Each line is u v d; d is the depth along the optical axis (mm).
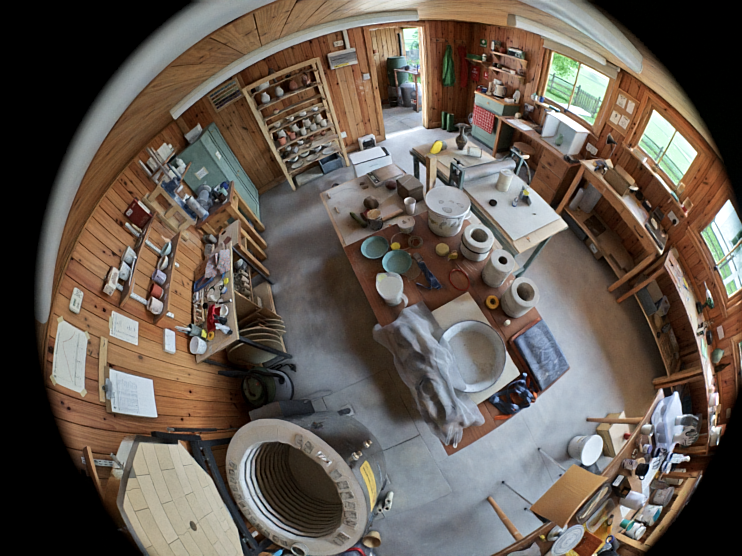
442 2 326
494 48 1404
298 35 562
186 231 1365
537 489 1130
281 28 334
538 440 1326
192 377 1008
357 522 626
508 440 1377
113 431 251
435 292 1030
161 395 683
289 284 2131
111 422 264
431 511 1203
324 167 2726
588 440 1031
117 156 249
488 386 786
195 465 546
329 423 1057
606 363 1449
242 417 1303
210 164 1491
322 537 592
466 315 954
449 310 971
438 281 1051
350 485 709
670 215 818
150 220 803
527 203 1169
